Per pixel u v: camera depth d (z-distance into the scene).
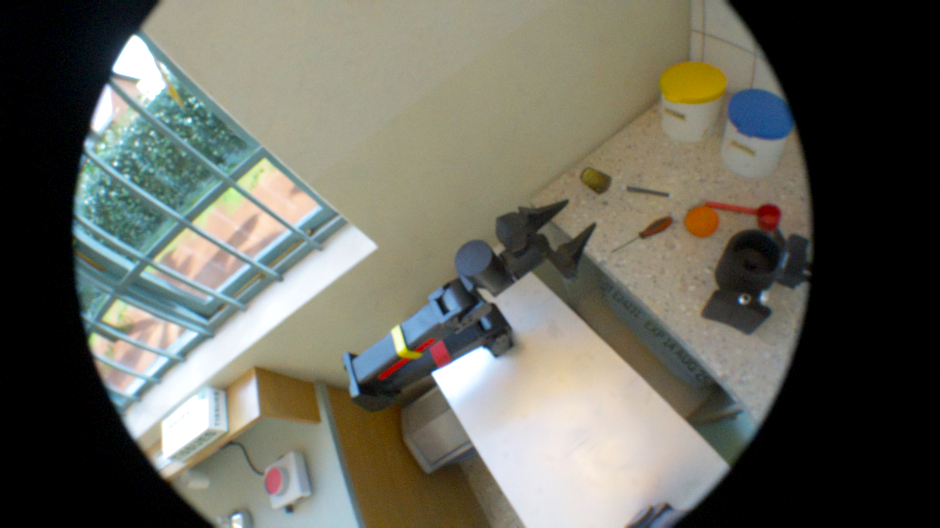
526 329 0.721
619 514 0.469
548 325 0.705
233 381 0.781
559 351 0.666
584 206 0.754
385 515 0.766
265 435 0.907
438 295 0.544
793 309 0.452
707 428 0.677
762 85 0.617
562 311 0.708
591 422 0.570
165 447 0.678
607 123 0.803
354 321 0.845
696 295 0.550
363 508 0.724
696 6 0.642
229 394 0.761
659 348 1.021
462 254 0.491
